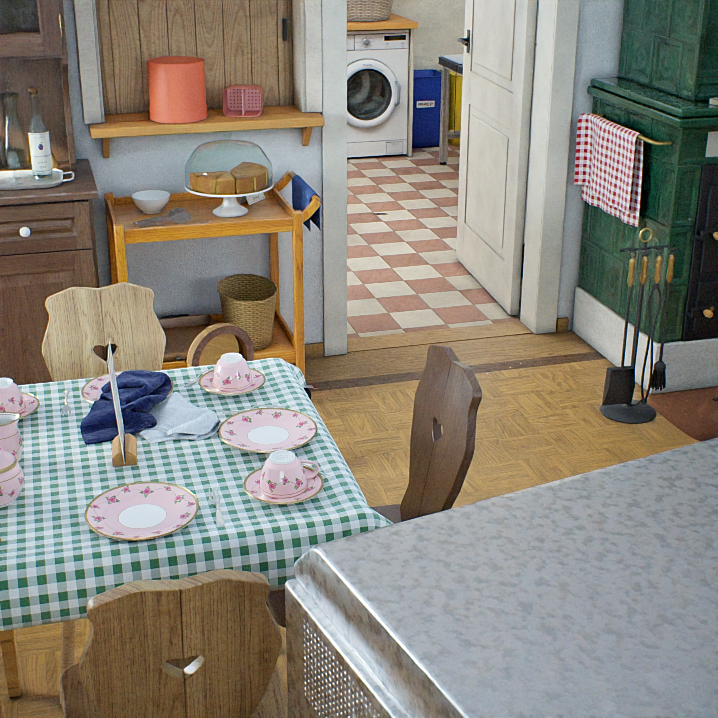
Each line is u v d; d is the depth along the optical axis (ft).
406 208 21.946
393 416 13.516
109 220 13.598
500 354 15.267
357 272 18.408
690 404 13.821
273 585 6.418
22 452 7.345
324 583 4.945
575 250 15.656
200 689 5.657
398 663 4.395
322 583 4.966
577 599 4.611
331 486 6.901
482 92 17.011
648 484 5.483
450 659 4.256
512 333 15.938
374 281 18.002
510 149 15.975
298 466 6.750
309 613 5.051
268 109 14.097
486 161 17.089
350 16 24.688
